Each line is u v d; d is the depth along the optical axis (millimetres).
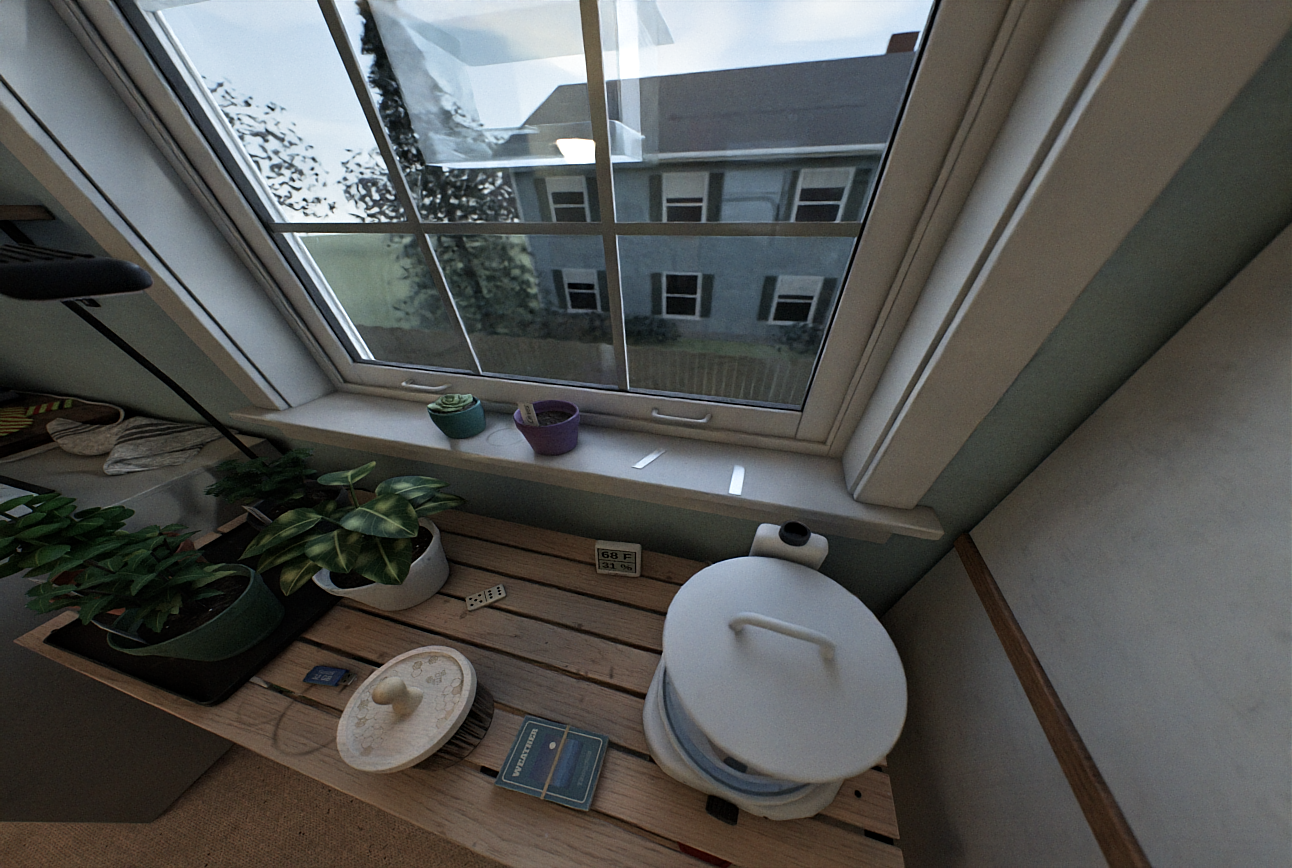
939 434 349
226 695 405
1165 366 250
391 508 414
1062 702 272
